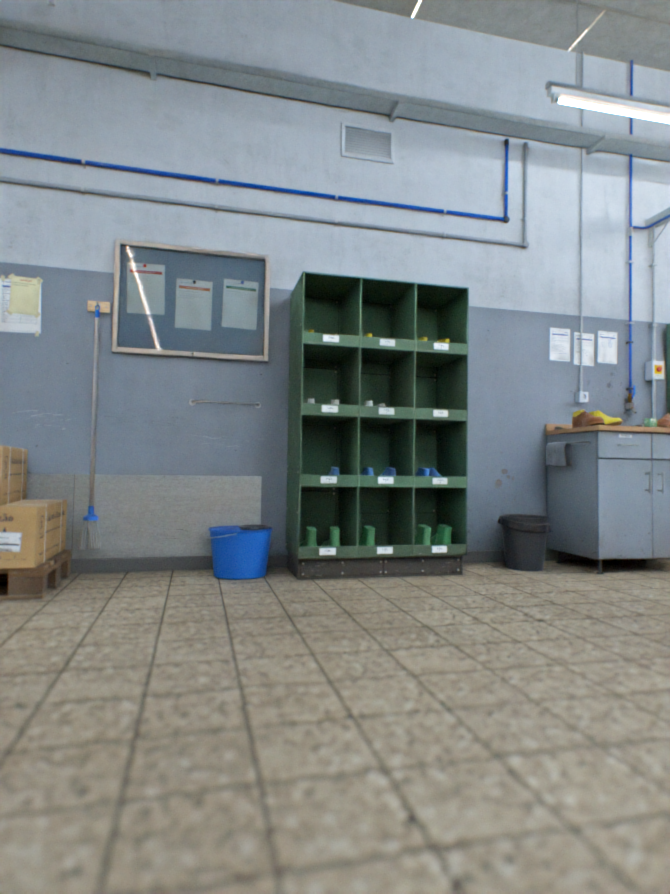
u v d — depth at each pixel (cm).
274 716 142.6
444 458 371.9
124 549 338.7
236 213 362.0
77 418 335.3
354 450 333.1
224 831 97.6
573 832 99.0
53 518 295.5
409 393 342.5
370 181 384.4
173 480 346.8
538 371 410.1
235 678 168.0
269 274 361.6
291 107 373.1
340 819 101.3
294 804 105.6
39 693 155.7
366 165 384.1
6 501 276.2
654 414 428.0
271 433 362.3
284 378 365.6
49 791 109.2
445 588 302.3
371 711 146.4
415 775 116.2
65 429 333.5
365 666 179.8
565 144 418.8
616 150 426.0
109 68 346.8
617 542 355.3
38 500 312.7
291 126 372.6
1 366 326.7
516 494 402.4
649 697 159.4
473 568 367.1
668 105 362.6
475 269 400.9
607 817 103.6
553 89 342.5
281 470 363.0
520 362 406.9
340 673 173.3
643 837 98.2
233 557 316.2
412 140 392.8
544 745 130.0
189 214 354.9
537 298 412.0
